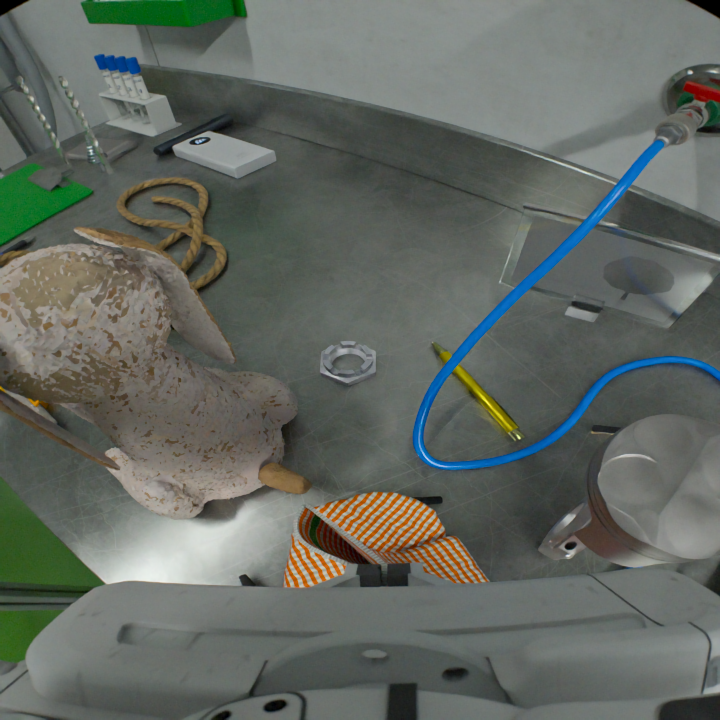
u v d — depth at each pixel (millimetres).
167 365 277
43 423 220
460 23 397
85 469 394
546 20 348
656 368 433
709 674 86
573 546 300
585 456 387
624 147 424
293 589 160
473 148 522
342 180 613
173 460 309
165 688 94
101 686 94
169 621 130
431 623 128
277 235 552
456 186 593
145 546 356
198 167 651
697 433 216
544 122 455
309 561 333
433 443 400
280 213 576
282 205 585
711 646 87
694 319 466
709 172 387
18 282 181
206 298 500
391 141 587
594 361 440
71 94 516
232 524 366
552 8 334
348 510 356
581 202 498
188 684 95
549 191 512
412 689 62
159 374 271
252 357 455
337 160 643
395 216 565
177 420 289
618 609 124
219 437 315
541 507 365
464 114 506
